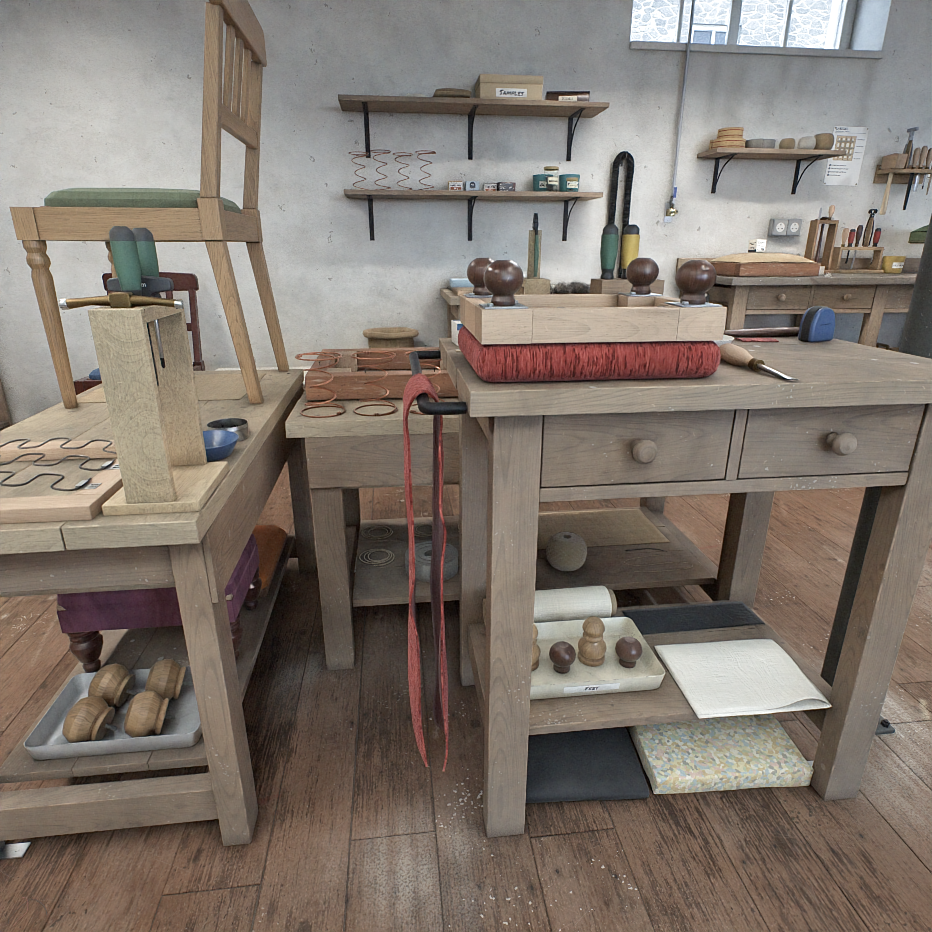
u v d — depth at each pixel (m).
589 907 0.995
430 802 1.182
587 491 0.900
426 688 1.488
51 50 2.828
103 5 2.795
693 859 1.073
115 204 1.324
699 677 1.219
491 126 3.153
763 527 1.442
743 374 0.901
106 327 0.775
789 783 1.212
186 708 1.224
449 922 0.973
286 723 1.378
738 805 1.177
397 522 1.985
